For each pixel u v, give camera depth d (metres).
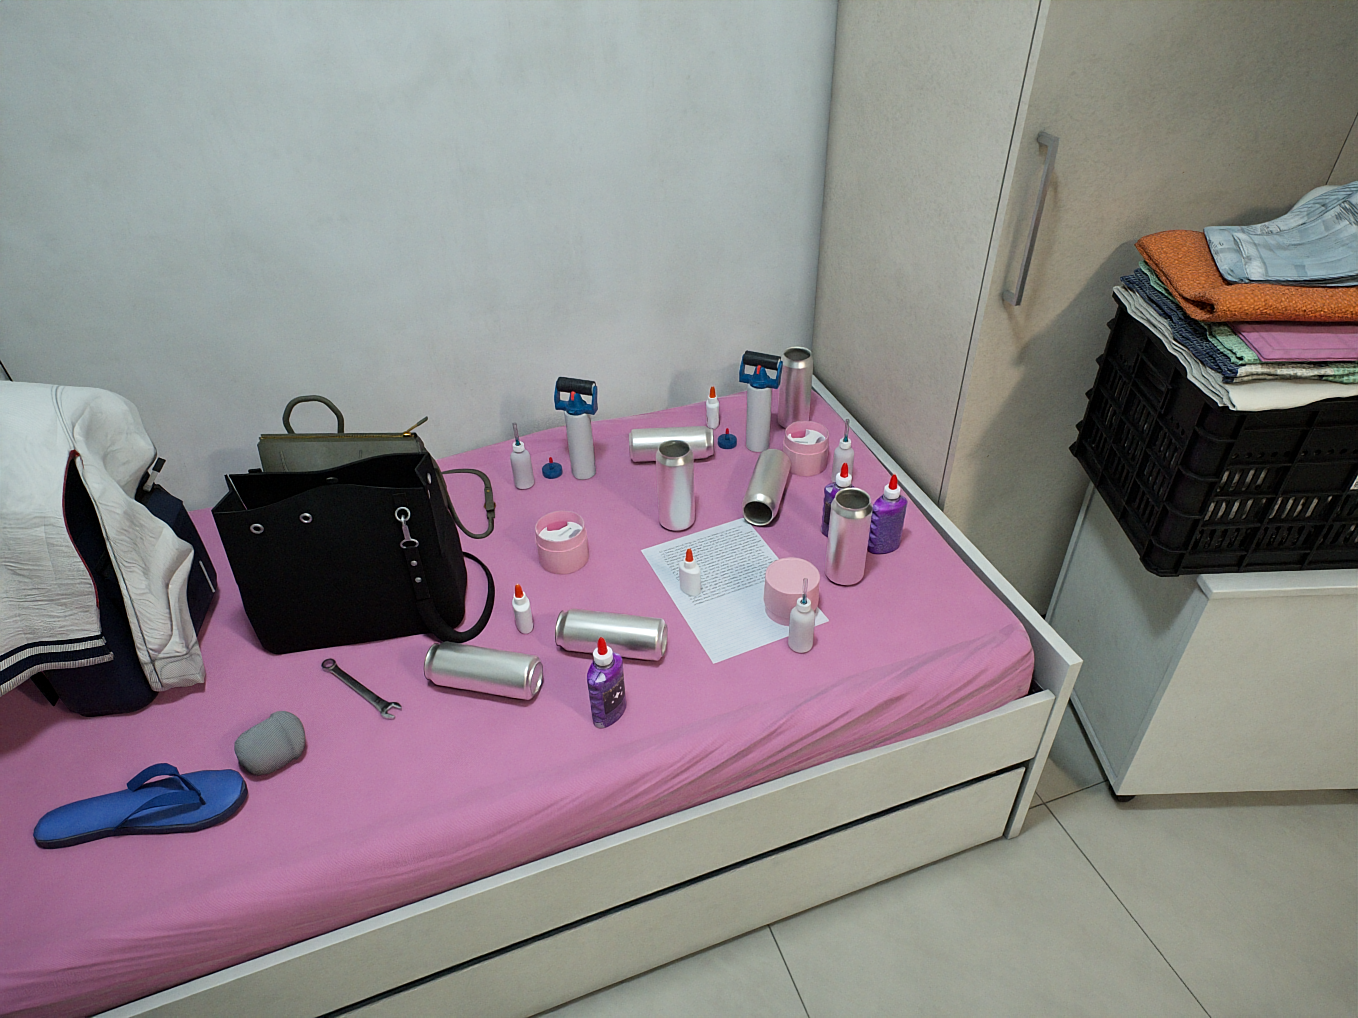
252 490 1.391
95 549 1.248
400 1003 1.316
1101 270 1.496
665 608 1.502
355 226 1.600
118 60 1.356
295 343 1.685
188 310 1.589
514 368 1.870
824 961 1.548
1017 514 1.807
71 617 1.216
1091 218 1.424
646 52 1.597
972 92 1.367
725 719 1.318
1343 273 1.201
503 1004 1.423
